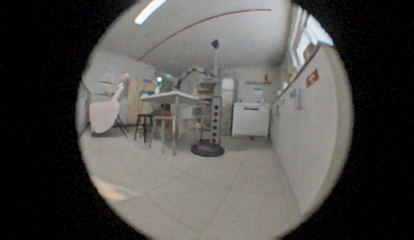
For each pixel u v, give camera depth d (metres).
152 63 2.830
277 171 0.722
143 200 0.295
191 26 1.351
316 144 0.305
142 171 0.566
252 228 0.205
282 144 0.968
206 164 0.920
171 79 4.104
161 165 0.750
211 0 0.776
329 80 0.196
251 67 2.980
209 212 0.331
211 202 0.411
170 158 0.939
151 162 0.753
